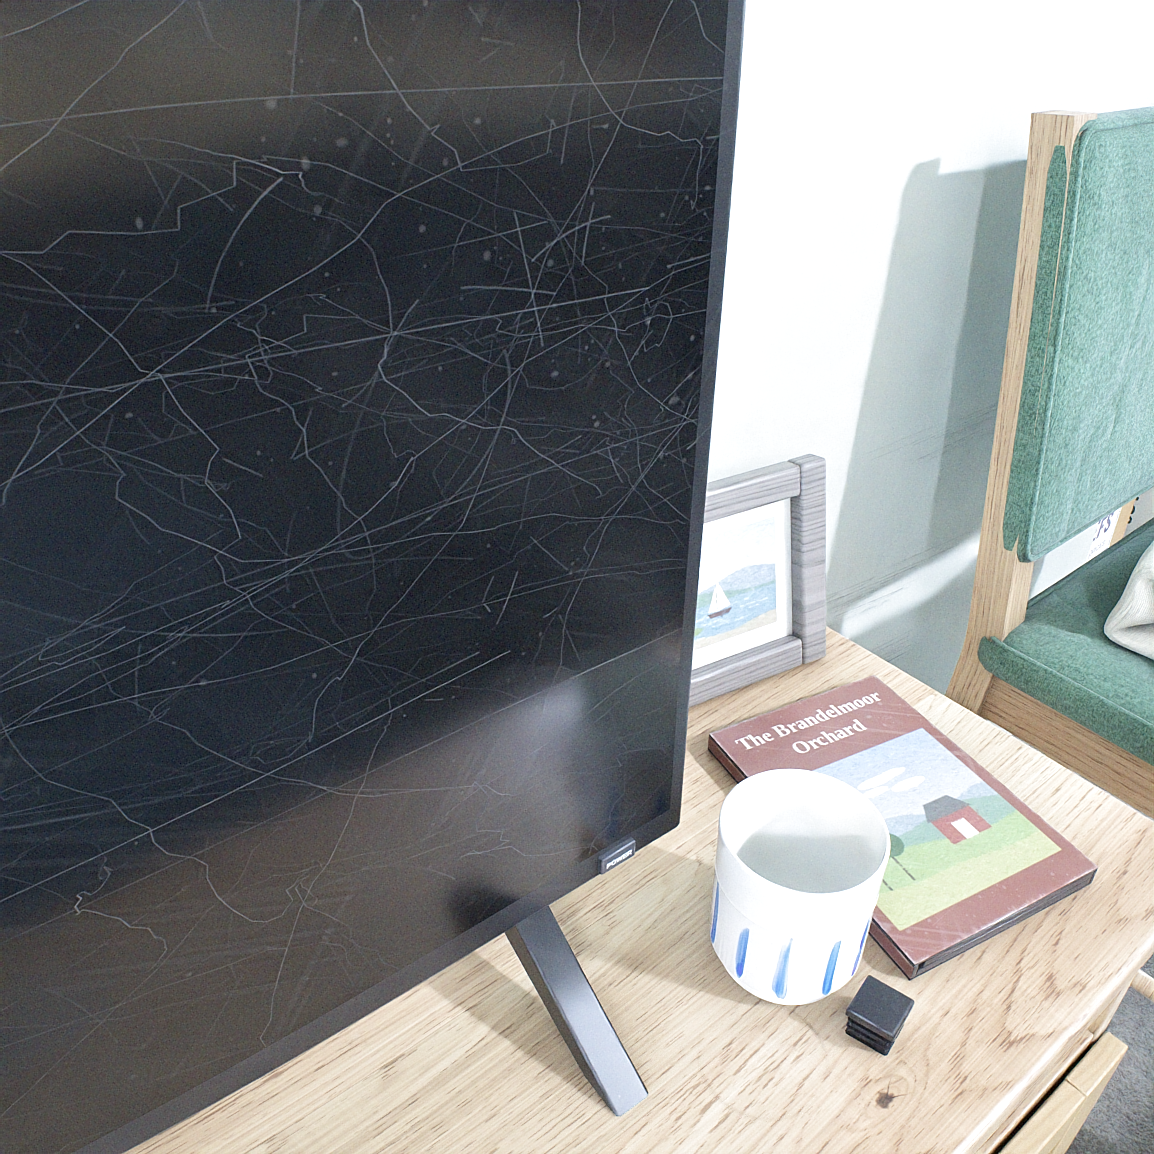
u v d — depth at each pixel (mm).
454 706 386
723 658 701
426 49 265
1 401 241
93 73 221
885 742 645
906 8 699
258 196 257
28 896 309
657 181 331
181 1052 381
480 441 335
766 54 638
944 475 1037
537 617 391
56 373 247
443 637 366
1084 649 872
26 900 309
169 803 326
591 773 461
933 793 609
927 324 892
